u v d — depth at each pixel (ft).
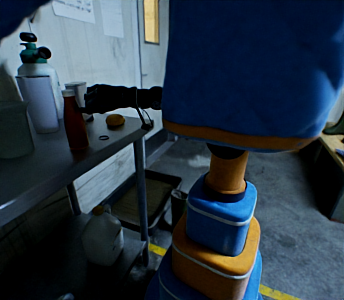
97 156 1.722
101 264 2.989
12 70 2.699
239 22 0.805
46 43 3.060
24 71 2.208
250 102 0.916
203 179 1.960
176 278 2.168
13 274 2.888
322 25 0.701
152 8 11.018
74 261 3.091
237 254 1.847
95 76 4.116
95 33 3.914
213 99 0.970
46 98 1.960
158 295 2.831
